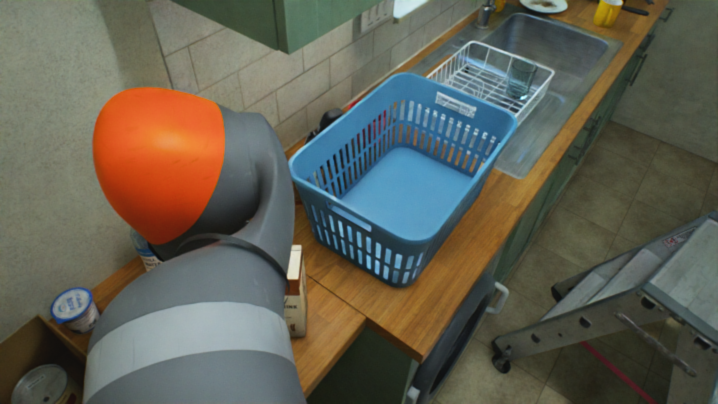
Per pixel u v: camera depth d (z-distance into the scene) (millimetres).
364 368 1109
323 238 1029
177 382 266
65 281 900
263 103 1118
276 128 1202
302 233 1078
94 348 296
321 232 1014
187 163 387
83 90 761
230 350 285
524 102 1482
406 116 1240
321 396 1458
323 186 1067
